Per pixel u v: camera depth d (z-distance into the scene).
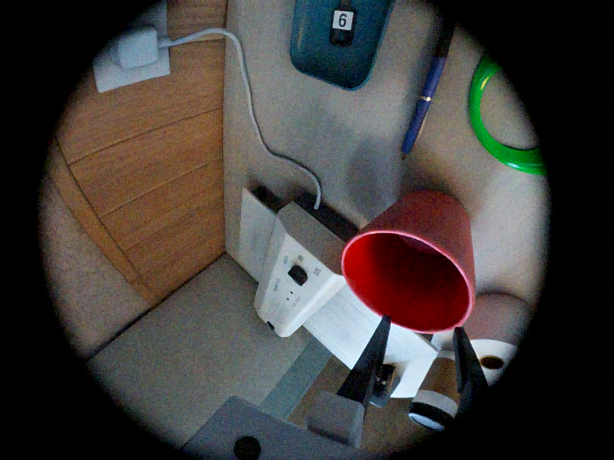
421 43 0.152
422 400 0.252
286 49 0.226
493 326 0.186
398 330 0.299
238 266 0.690
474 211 0.192
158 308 0.564
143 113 0.255
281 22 0.212
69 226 0.266
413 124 0.182
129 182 0.300
